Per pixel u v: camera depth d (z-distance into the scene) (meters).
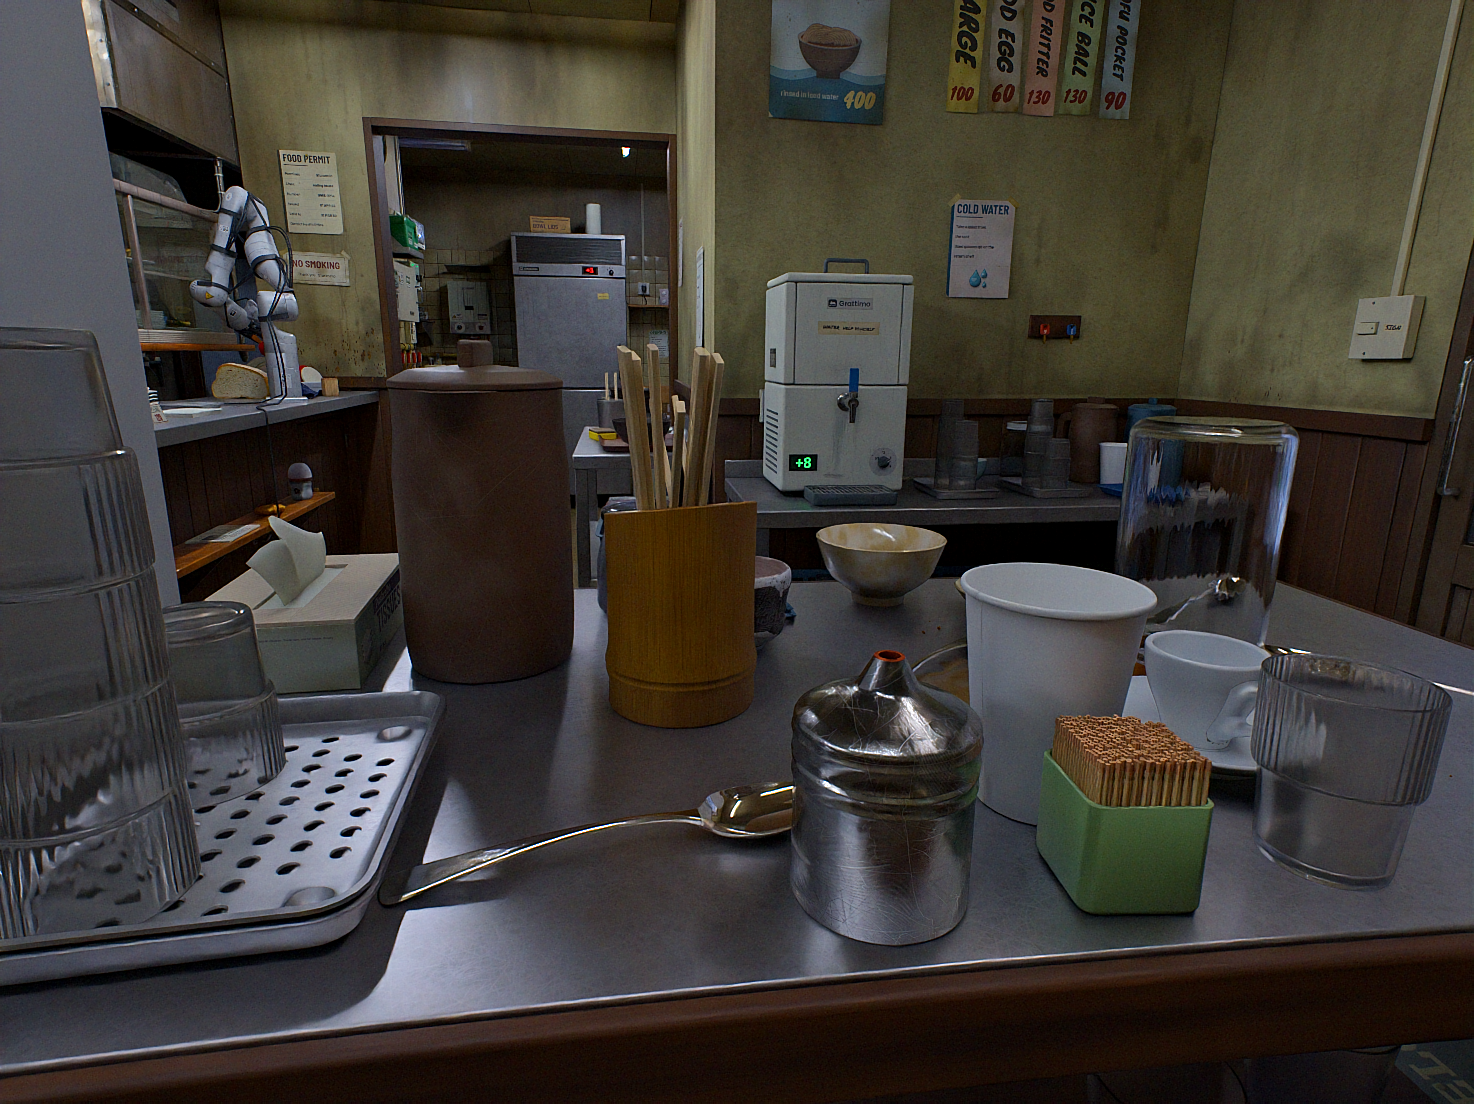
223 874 0.354
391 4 3.162
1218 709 0.457
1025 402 2.364
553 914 0.340
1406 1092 0.621
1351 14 1.872
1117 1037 0.318
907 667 0.333
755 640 0.619
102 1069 0.271
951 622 0.712
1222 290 2.258
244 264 5.555
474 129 3.280
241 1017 0.289
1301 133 2.002
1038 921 0.340
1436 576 1.714
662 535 0.478
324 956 0.317
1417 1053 1.420
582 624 0.696
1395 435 1.753
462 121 3.282
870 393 1.976
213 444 2.337
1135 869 0.338
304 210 3.274
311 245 3.308
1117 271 2.334
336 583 0.631
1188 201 2.317
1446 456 1.645
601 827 0.375
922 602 0.768
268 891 0.343
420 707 0.500
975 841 0.394
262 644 0.542
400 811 0.373
